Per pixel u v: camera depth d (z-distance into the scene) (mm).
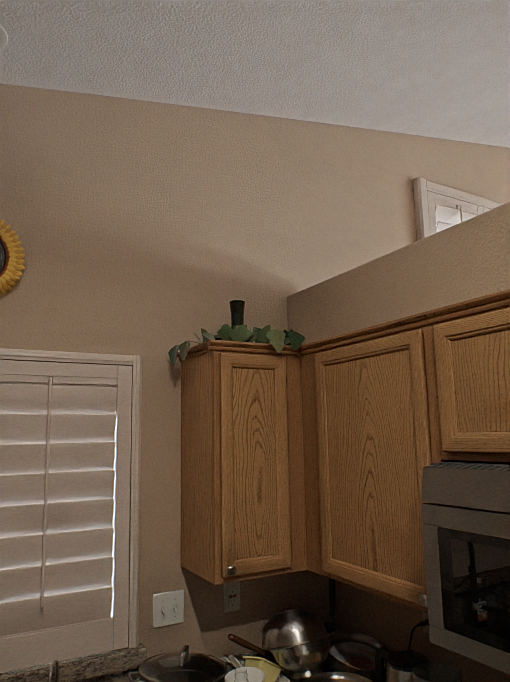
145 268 2060
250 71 2091
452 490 1231
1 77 1863
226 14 1748
